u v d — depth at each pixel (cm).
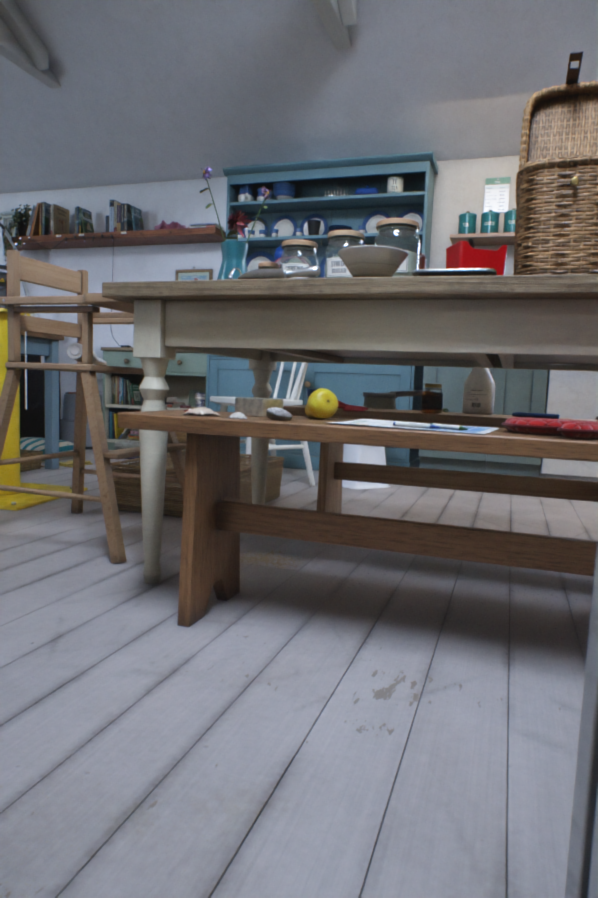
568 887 43.1
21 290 497.6
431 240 393.9
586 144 145.9
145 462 151.4
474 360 192.9
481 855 68.5
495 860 67.9
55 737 87.6
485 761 86.1
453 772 83.3
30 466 334.2
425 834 71.4
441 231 391.5
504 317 123.7
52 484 294.4
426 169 366.4
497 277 117.4
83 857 65.9
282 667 112.7
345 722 94.9
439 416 195.8
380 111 362.0
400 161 369.9
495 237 363.0
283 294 131.2
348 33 320.1
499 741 91.3
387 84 344.7
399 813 74.8
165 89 374.1
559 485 198.7
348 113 367.2
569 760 87.2
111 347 437.5
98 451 175.8
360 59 333.6
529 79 327.4
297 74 348.8
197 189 441.4
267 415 122.5
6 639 119.4
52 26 348.2
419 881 64.5
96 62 364.9
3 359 250.8
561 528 242.5
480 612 145.4
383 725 94.5
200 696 100.9
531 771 84.3
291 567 175.7
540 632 134.4
